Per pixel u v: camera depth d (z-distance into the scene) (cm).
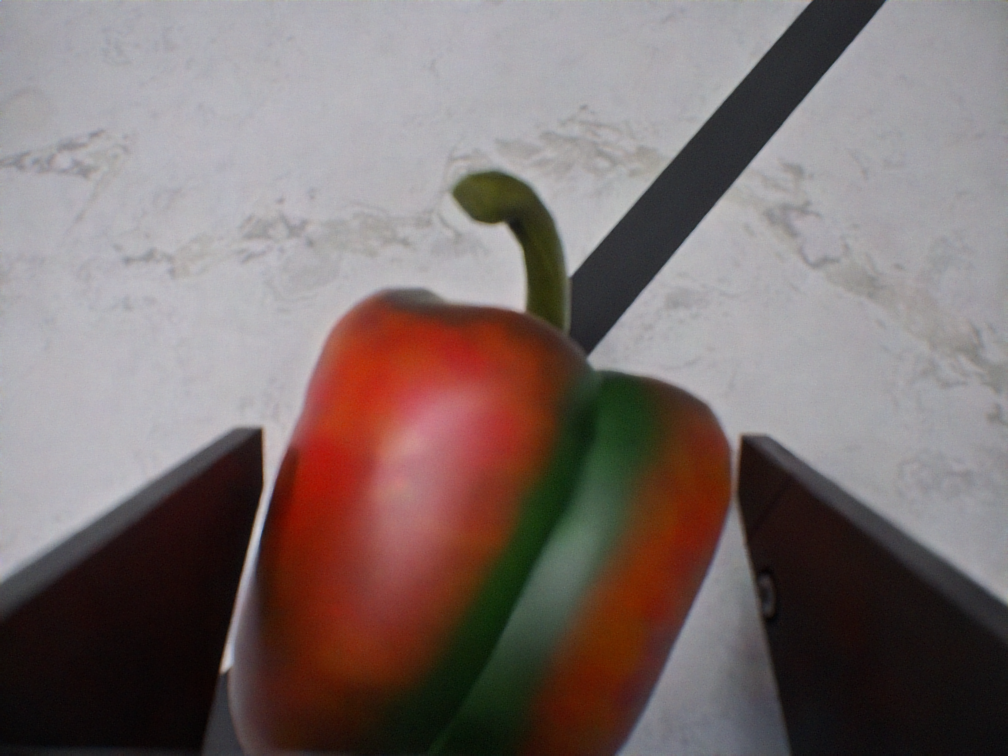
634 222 19.2
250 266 19.0
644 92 20.4
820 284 18.6
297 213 19.5
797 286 18.6
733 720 15.6
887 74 20.5
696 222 19.2
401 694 9.9
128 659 7.9
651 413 11.4
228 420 17.8
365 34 21.2
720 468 11.6
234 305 18.7
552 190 19.6
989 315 18.3
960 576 6.8
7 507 17.2
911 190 19.4
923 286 18.6
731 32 21.0
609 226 19.2
